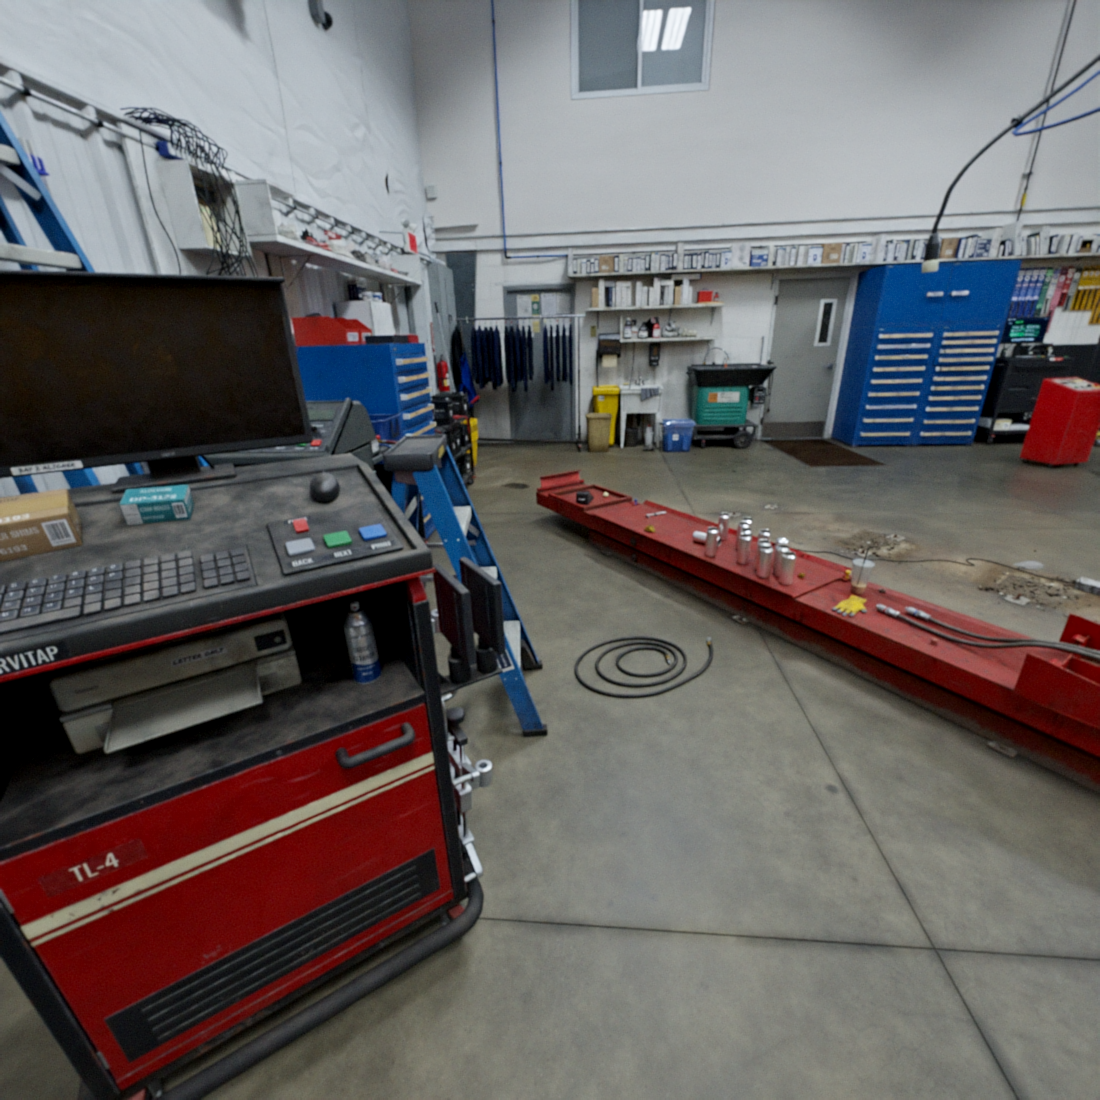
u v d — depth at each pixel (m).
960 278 6.289
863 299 6.836
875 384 6.803
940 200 6.589
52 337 0.939
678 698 2.302
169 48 2.814
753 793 1.815
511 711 2.253
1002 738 1.979
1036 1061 1.133
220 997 1.051
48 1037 1.223
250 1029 1.227
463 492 2.158
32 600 0.759
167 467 1.123
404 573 0.955
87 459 1.015
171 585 0.818
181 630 0.790
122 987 0.939
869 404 6.899
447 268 6.891
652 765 1.946
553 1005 1.254
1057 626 2.762
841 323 7.202
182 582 0.825
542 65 6.414
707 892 1.497
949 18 5.954
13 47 2.060
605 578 3.471
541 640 2.778
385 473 3.247
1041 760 1.890
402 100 6.195
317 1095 1.115
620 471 6.232
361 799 1.087
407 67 6.321
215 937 1.006
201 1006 1.030
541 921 1.436
